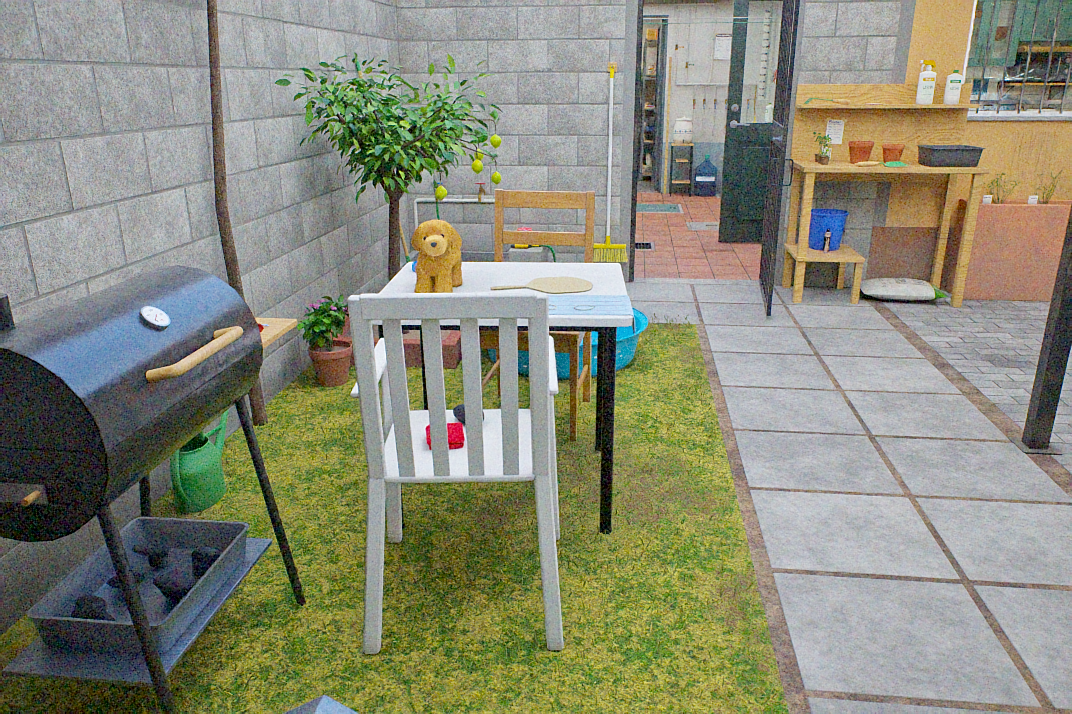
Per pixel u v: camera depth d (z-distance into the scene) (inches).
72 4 88.72
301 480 113.09
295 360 151.46
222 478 108.52
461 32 207.11
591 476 113.87
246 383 76.33
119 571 59.23
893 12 194.46
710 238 285.03
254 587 89.19
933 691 73.54
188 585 72.24
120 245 98.44
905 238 211.30
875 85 199.44
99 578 74.85
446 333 169.38
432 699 72.92
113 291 66.66
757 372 153.88
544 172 216.32
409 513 104.33
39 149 84.52
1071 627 81.99
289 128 145.43
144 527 80.91
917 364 157.84
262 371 138.01
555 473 94.10
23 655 66.42
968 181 205.10
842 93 200.88
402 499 107.16
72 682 75.18
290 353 149.10
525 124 212.80
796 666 76.89
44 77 84.89
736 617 83.86
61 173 87.88
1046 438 120.58
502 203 132.41
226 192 118.12
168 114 107.66
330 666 77.09
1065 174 201.98
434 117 154.44
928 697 72.83
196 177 115.03
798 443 123.75
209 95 117.83
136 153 101.00
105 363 57.38
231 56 123.82
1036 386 119.85
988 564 92.74
